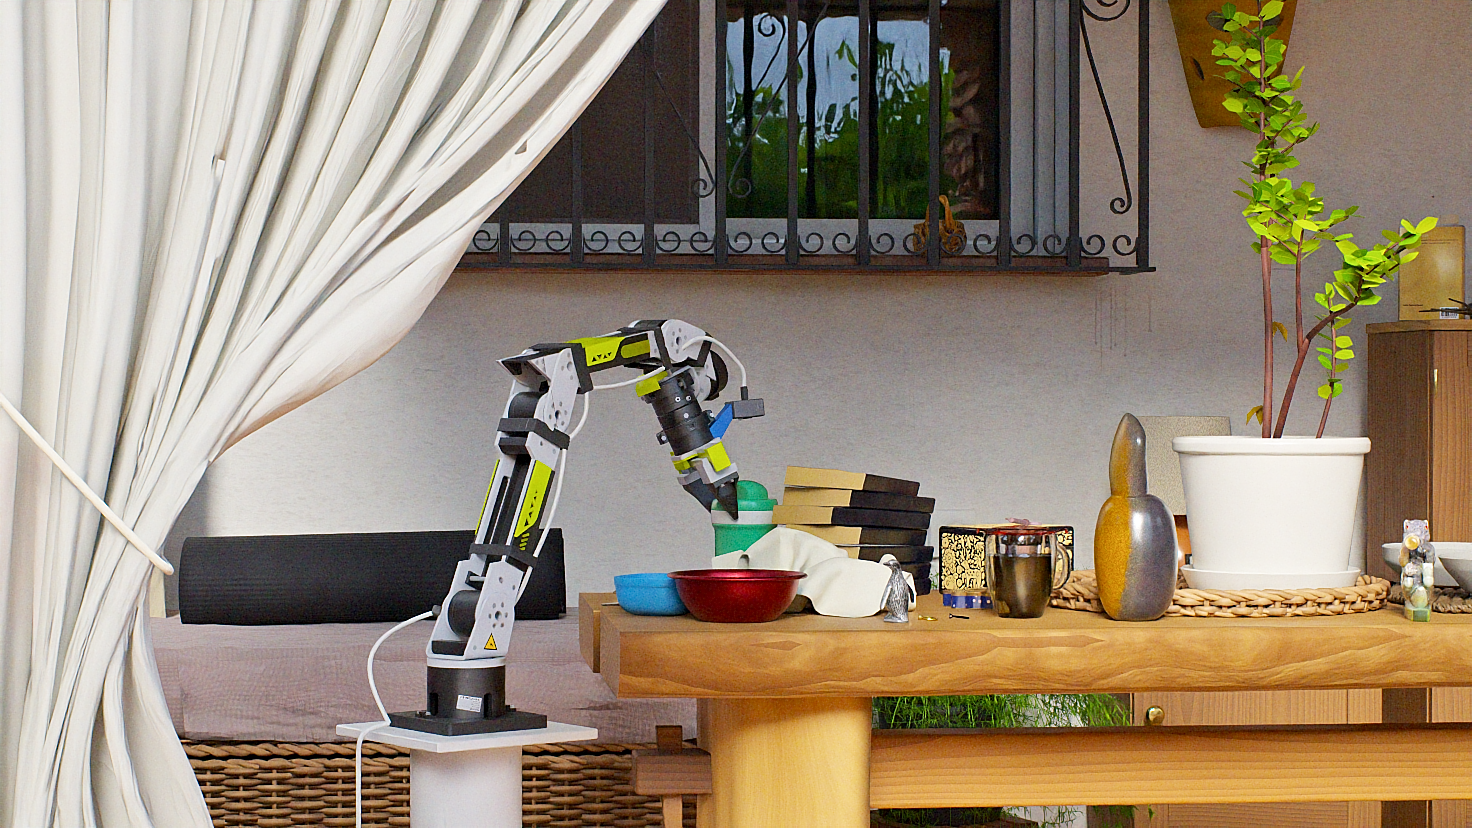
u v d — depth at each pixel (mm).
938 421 5187
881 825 4742
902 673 3175
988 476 5198
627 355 3599
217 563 4514
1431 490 4863
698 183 5308
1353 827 4918
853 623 3257
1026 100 5392
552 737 3367
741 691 3160
